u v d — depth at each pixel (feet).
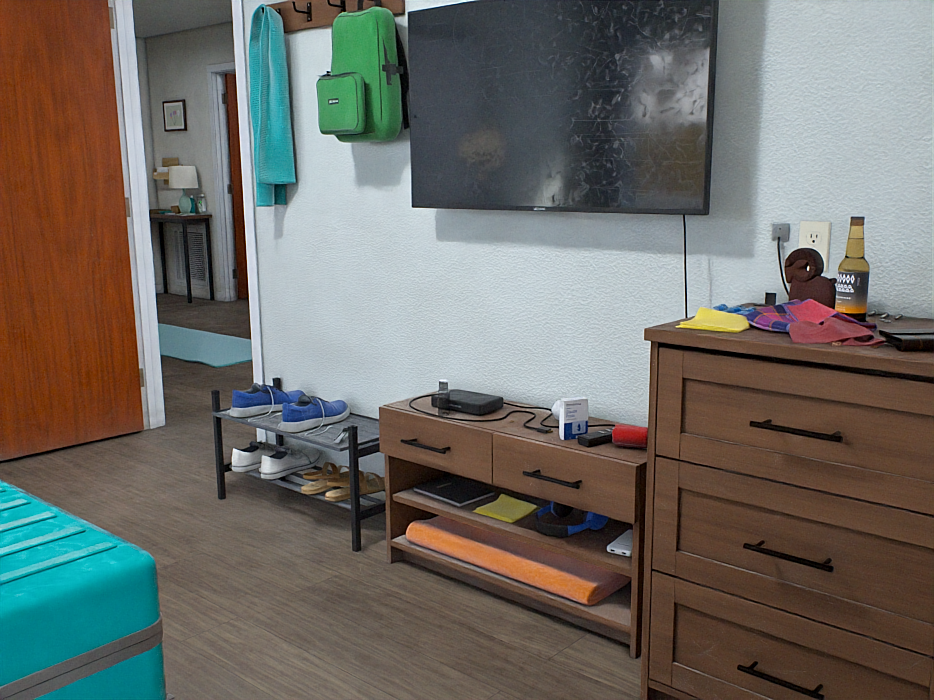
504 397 9.246
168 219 28.188
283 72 10.432
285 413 10.018
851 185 6.723
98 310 13.367
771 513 5.885
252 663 7.474
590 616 7.718
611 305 8.239
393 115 9.228
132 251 13.782
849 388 5.411
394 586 8.823
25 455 12.891
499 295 9.083
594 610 7.758
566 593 7.898
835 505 5.575
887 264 6.643
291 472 10.843
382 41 9.080
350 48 9.272
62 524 4.037
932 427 5.167
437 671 7.323
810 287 6.521
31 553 3.734
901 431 5.280
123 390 13.802
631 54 7.318
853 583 5.604
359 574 9.093
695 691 6.444
